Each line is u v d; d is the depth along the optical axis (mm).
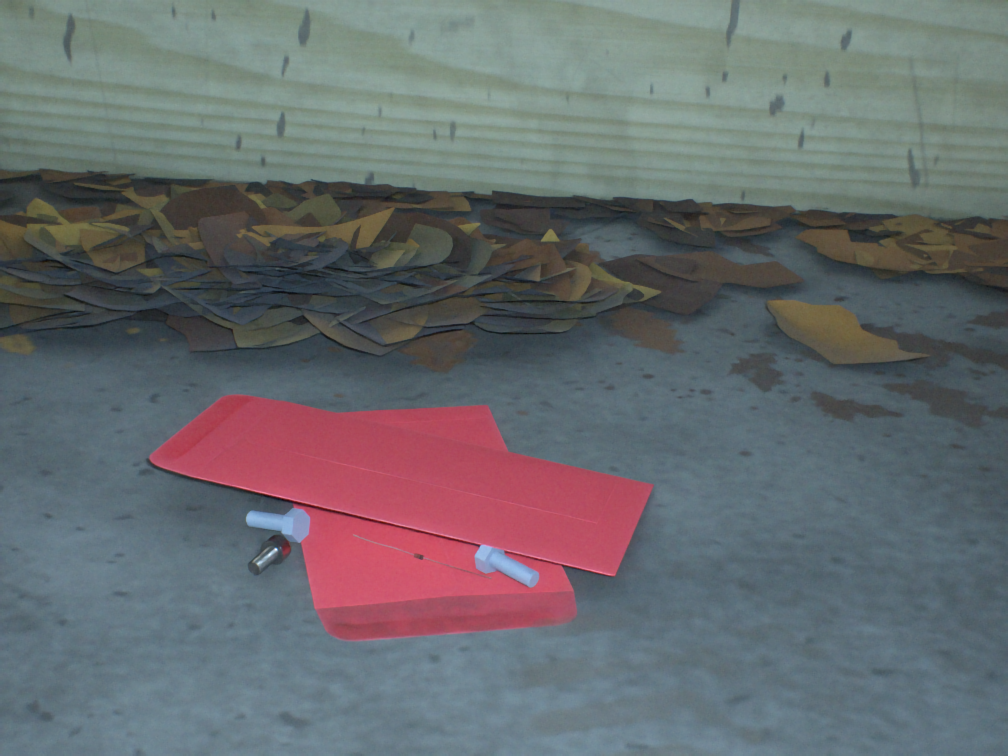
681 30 1024
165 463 683
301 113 1056
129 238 908
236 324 846
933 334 899
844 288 955
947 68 1024
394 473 704
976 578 674
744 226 1027
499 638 624
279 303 870
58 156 1076
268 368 831
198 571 659
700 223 1028
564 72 1037
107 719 571
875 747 572
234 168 1073
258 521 683
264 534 686
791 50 1025
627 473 745
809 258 997
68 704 578
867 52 1023
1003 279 962
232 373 824
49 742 559
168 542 678
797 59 1027
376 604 641
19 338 851
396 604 642
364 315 860
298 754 558
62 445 750
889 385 836
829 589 663
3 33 1047
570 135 1052
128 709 577
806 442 778
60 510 698
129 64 1050
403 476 703
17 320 855
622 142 1052
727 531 701
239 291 870
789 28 1020
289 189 1060
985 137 1039
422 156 1063
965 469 759
